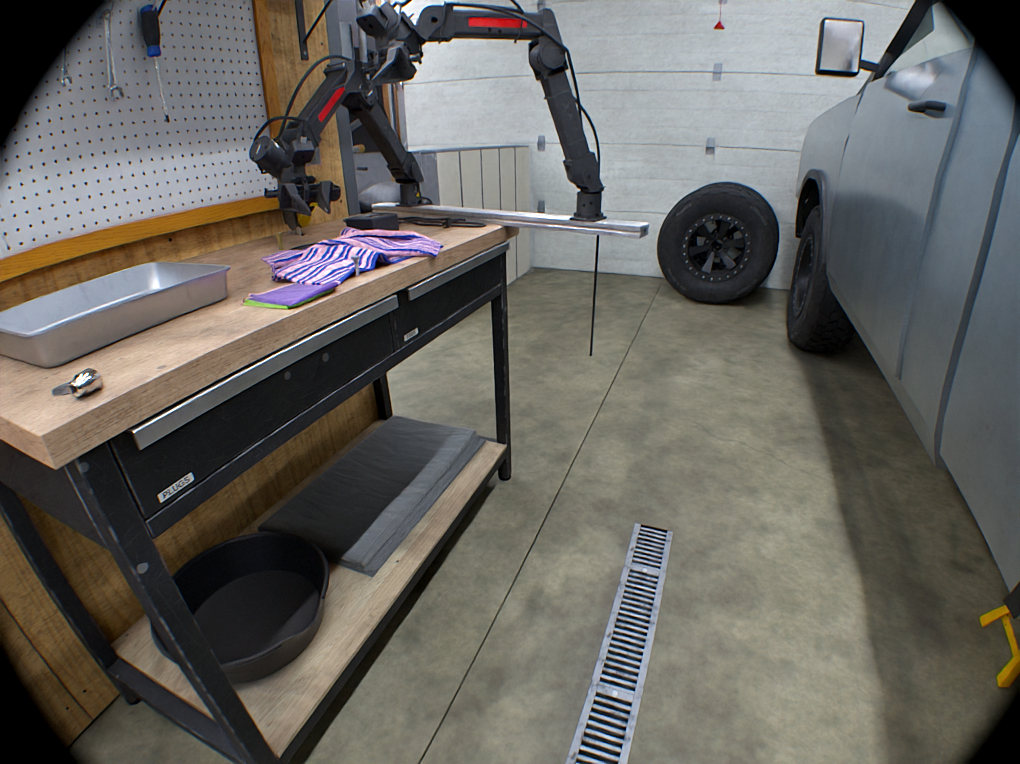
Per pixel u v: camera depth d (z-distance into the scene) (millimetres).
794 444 1991
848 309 1825
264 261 1007
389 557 1270
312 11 1254
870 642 1173
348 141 1505
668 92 3640
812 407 2260
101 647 942
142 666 960
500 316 1511
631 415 2215
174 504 591
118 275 776
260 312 705
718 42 3364
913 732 949
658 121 3759
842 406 2264
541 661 1178
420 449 1658
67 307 703
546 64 1003
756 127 3534
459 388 2468
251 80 1113
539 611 1308
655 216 4093
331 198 1137
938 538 1481
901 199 1213
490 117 4193
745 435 2058
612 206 4179
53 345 533
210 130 1046
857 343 2963
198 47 964
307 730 903
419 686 1119
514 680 1134
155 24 817
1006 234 708
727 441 2020
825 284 2396
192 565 1107
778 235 3523
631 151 3929
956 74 923
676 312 3475
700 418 2185
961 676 1049
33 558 798
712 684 1108
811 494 1709
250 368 637
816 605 1290
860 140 1718
